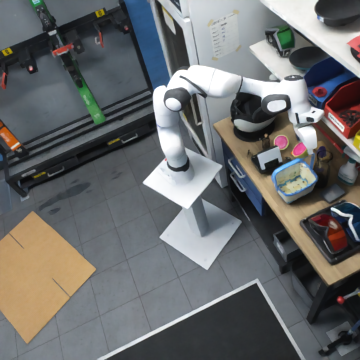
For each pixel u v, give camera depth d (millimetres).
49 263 2692
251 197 2002
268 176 1764
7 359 2337
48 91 3006
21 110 3035
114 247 2668
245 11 1658
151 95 3166
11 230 2956
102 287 2500
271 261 2369
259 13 1697
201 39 1674
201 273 2417
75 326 2376
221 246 2489
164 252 2563
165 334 2230
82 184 3096
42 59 2787
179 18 1636
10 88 2855
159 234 2657
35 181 3092
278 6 1300
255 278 2325
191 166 1991
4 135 2837
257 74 1985
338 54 1087
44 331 2398
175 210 2752
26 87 2903
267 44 1707
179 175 1934
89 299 2467
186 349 2153
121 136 3068
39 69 2836
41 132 3278
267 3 1334
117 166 3138
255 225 2345
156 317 2305
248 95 1882
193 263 2470
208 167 2017
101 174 3120
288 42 1573
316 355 2005
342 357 1975
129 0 2727
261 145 1886
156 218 2744
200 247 2516
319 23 1195
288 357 2023
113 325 2330
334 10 1199
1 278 2699
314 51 1560
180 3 1534
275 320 2150
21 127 3156
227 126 2013
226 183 2689
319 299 1708
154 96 1526
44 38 2545
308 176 1645
